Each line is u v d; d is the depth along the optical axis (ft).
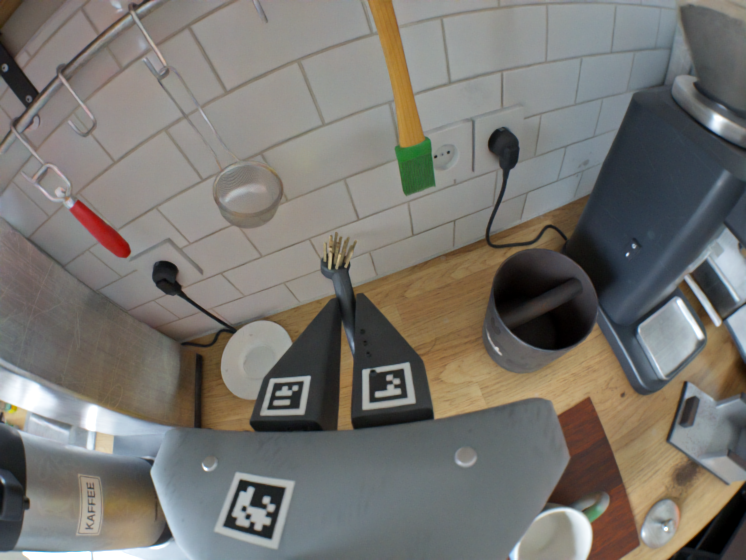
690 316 0.627
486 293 1.337
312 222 1.256
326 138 0.964
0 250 0.669
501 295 1.191
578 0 0.544
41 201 0.878
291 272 1.493
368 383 0.314
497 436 0.194
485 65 0.790
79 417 1.051
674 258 0.505
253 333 1.662
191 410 1.398
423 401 0.269
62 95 0.630
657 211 0.540
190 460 0.261
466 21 0.671
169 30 0.600
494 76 0.823
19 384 0.681
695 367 0.574
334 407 0.367
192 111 0.804
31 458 0.602
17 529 0.378
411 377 0.301
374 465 0.214
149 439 1.397
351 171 1.086
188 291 1.477
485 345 1.158
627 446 0.617
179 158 0.917
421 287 1.505
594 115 0.946
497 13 0.640
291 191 1.114
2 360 0.571
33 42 0.471
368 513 0.176
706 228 0.361
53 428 2.196
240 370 1.551
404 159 0.825
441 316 1.366
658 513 0.346
